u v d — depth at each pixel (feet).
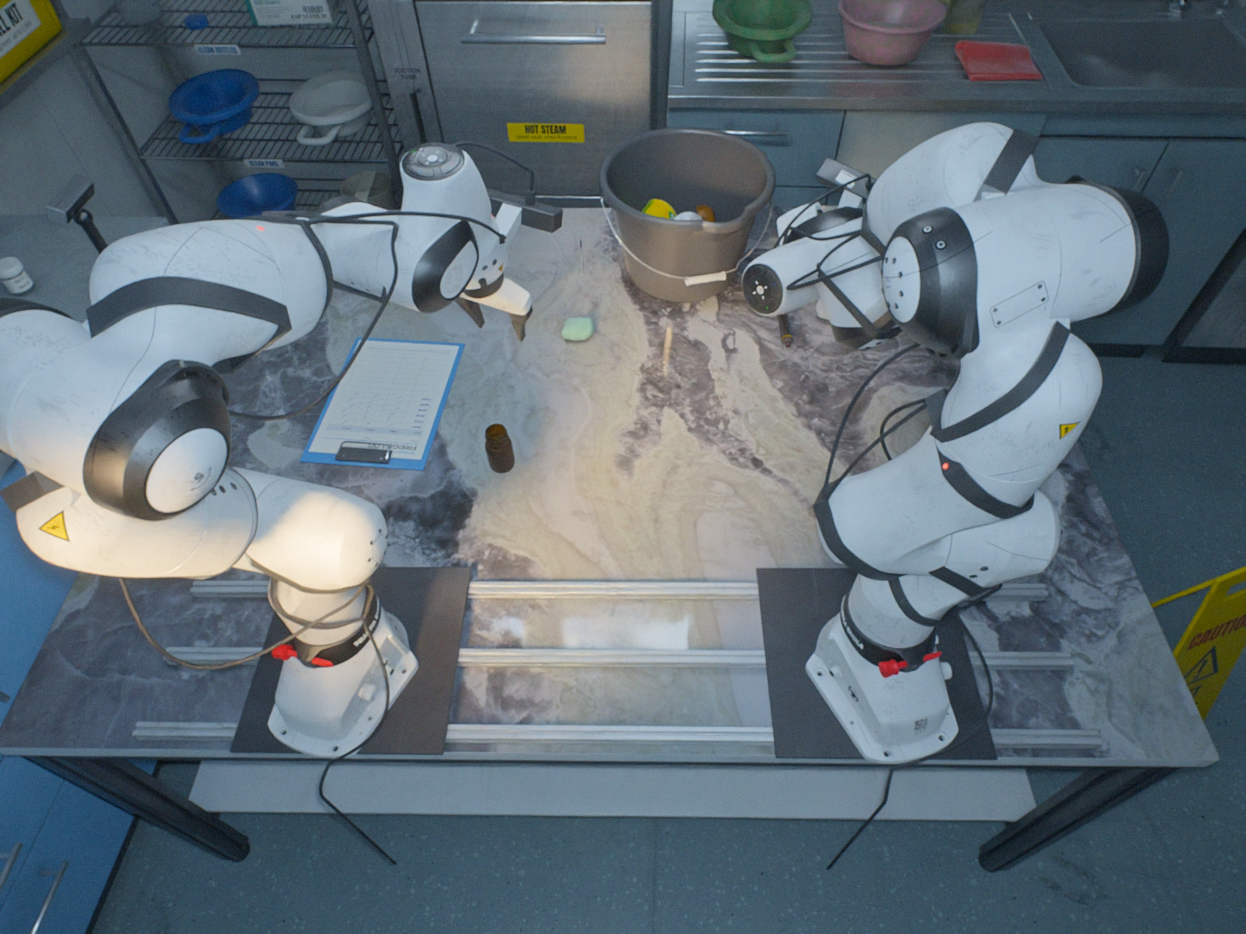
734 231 4.916
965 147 2.156
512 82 6.422
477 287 3.244
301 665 3.402
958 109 6.356
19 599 4.458
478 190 2.888
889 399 4.860
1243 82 6.748
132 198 8.027
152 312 1.845
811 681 3.652
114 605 4.082
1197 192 6.851
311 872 5.583
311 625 2.895
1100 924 5.277
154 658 3.892
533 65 6.303
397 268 2.760
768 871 5.521
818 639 3.769
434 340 5.286
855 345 3.336
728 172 5.444
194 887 5.540
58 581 4.742
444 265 2.793
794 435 4.696
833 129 6.622
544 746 3.579
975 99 6.287
